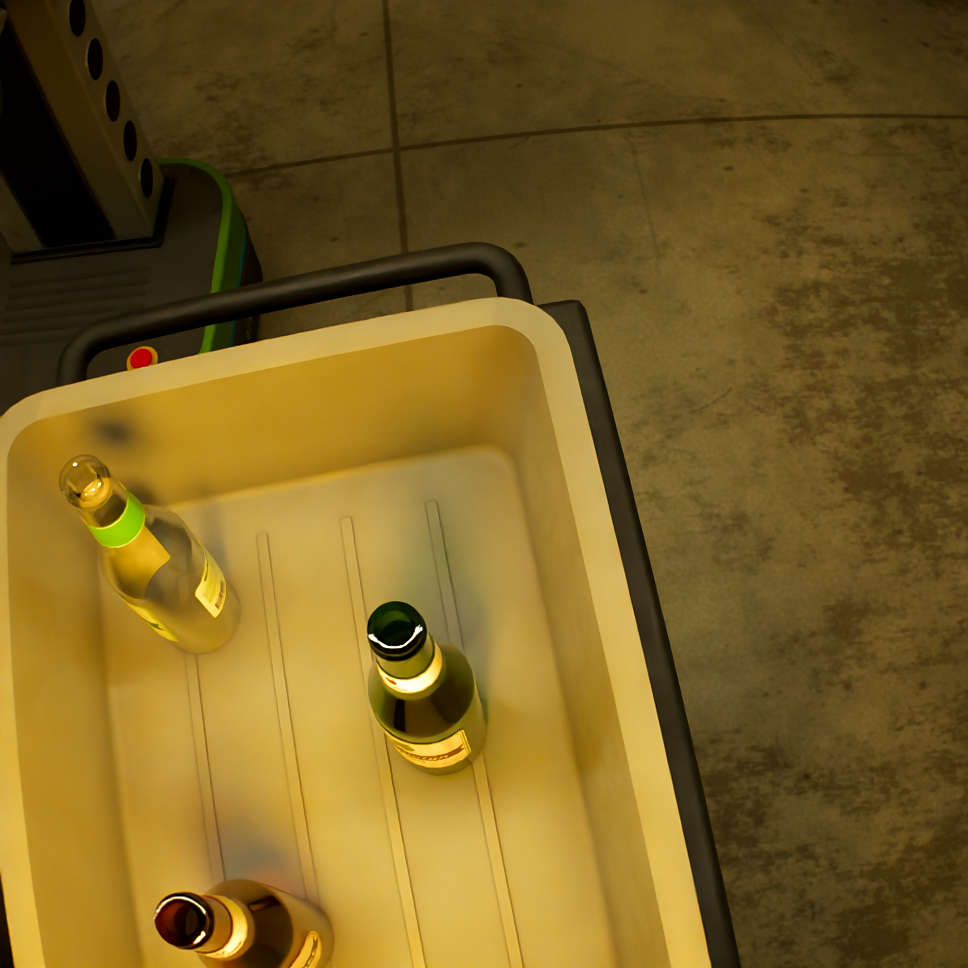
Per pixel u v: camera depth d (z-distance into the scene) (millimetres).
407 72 2123
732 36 2141
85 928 642
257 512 816
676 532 1757
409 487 819
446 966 699
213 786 746
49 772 659
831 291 1907
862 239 1946
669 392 1844
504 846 726
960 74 2107
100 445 745
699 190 1991
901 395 1830
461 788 741
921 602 1701
